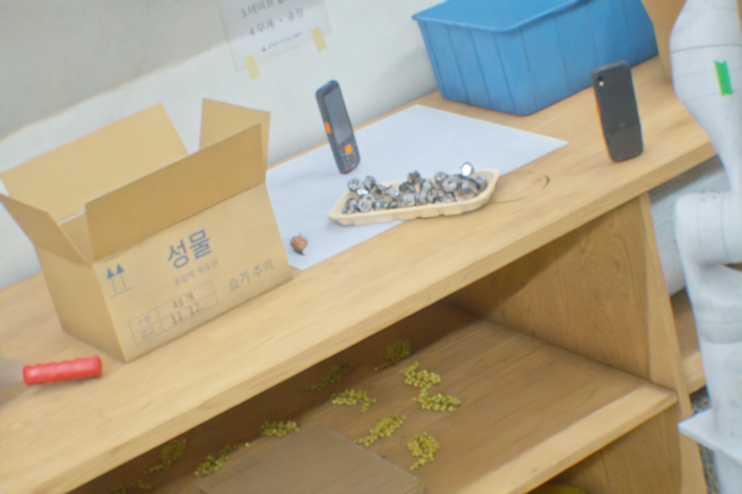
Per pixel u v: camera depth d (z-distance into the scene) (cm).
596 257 289.0
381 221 277.4
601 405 287.1
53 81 294.0
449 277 252.7
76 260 248.9
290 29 316.9
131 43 300.4
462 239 263.5
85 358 249.0
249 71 314.0
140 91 303.2
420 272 256.0
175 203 249.8
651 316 282.7
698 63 215.1
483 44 306.9
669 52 302.5
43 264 263.5
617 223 279.8
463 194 270.7
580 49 309.8
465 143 302.3
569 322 304.6
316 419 308.2
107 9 296.7
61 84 294.9
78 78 296.4
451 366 314.1
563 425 284.3
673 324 281.3
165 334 254.6
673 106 293.9
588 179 273.1
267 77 316.4
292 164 315.1
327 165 309.8
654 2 296.7
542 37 304.4
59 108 295.6
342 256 269.2
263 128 260.2
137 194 244.0
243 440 307.7
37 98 293.0
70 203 267.2
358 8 324.0
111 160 271.6
